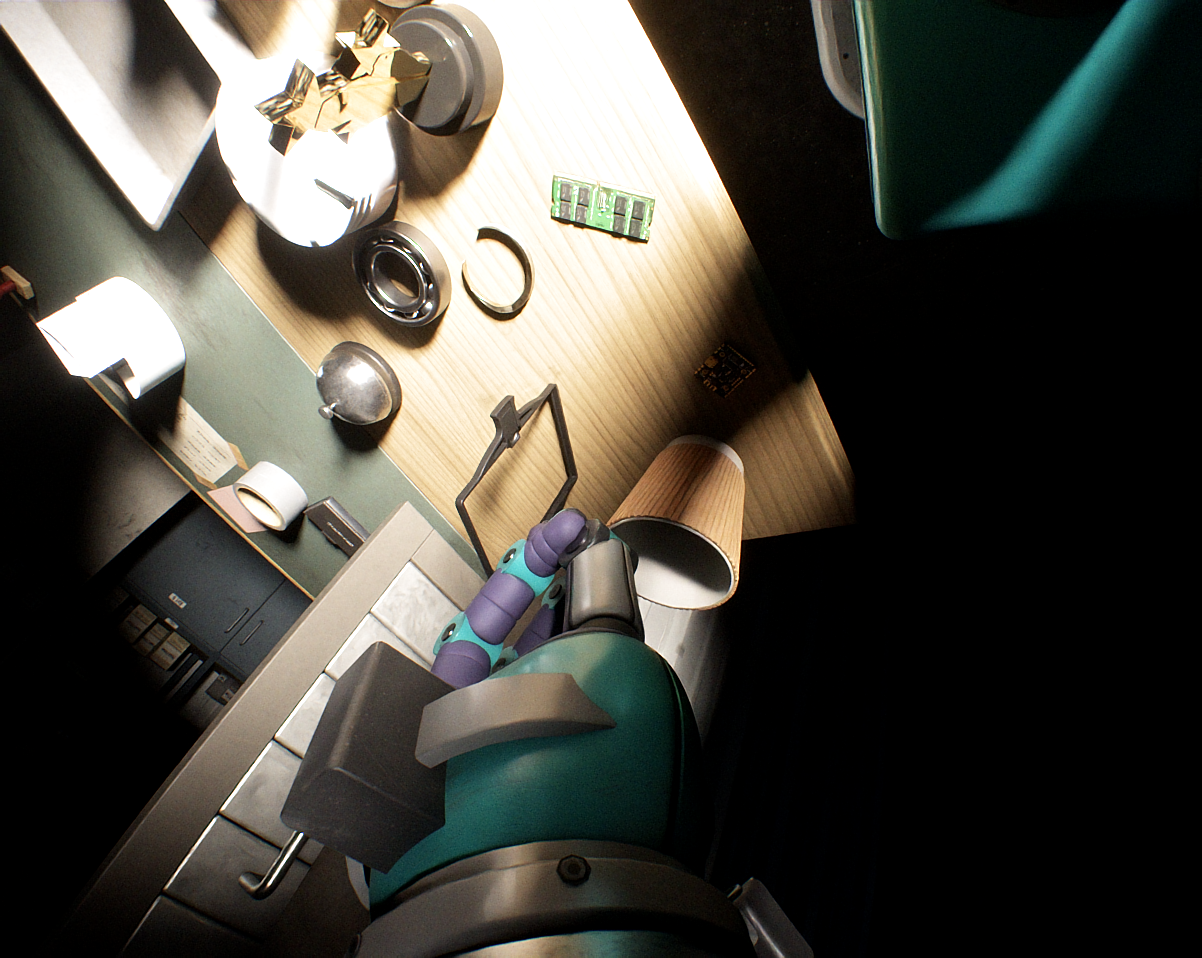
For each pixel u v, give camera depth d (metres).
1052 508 1.365
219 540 2.783
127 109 0.409
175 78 0.373
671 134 0.297
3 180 0.553
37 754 1.983
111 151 0.413
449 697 0.088
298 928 0.398
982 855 3.035
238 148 0.338
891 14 0.259
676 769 0.082
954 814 2.756
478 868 0.063
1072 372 1.128
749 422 0.409
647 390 0.424
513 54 0.295
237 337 0.576
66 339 0.512
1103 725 1.848
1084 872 2.788
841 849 1.091
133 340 0.569
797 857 0.920
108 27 0.357
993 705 2.002
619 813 0.072
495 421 0.380
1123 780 2.035
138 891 0.350
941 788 2.599
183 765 0.409
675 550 0.443
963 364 1.220
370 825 0.069
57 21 0.366
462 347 0.464
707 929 0.059
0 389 1.222
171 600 2.536
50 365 1.383
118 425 2.041
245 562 2.867
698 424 0.428
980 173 0.293
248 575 2.865
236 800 0.432
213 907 0.391
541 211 0.356
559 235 0.363
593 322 0.400
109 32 0.360
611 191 0.329
